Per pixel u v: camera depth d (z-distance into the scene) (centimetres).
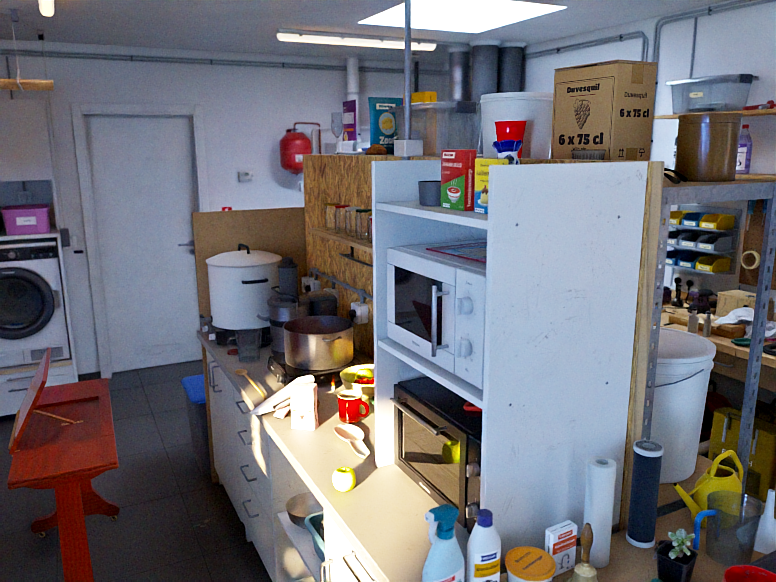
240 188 544.3
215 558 293.5
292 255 353.0
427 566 123.8
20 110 429.6
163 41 465.3
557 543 140.6
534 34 450.7
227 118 528.5
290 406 227.5
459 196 149.1
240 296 303.8
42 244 429.7
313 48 504.9
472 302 139.3
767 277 170.8
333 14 376.3
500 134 207.9
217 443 339.9
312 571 212.8
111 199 510.7
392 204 167.2
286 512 247.4
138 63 491.3
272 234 345.6
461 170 147.1
